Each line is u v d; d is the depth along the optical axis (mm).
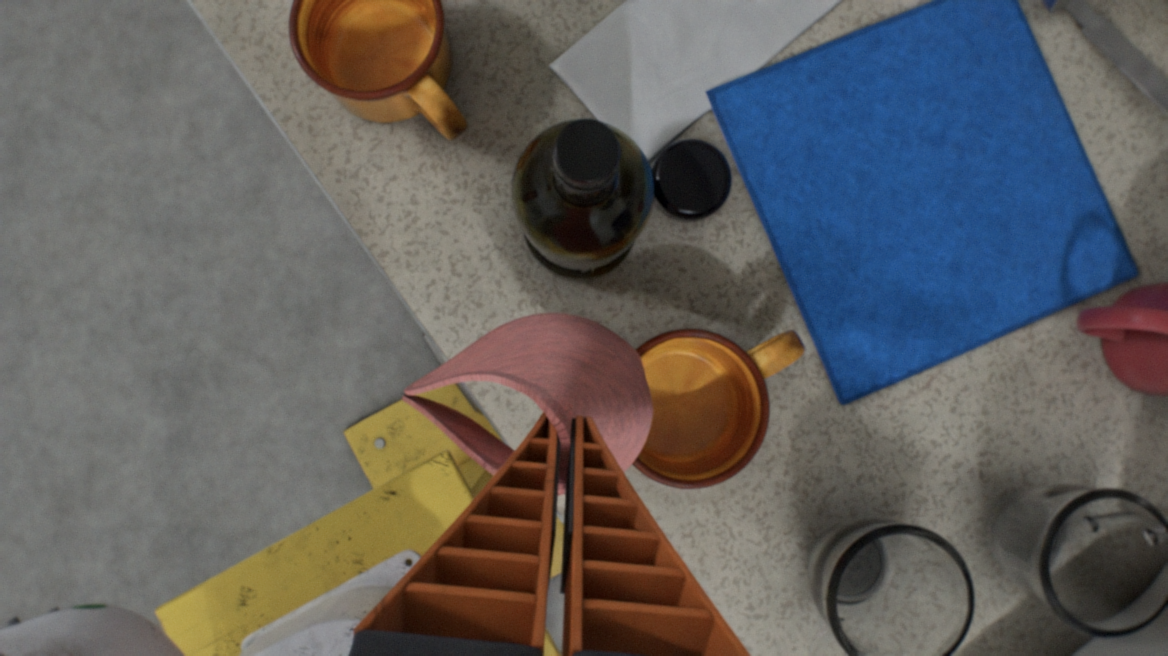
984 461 568
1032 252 574
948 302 571
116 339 1440
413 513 521
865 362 567
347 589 512
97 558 1420
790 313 571
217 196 1457
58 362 1436
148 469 1430
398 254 567
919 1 584
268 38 573
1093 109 583
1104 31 580
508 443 563
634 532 169
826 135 576
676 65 576
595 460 198
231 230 1454
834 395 569
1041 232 575
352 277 1455
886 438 568
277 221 1457
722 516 563
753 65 578
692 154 551
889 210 574
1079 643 563
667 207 552
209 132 1463
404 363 1449
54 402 1432
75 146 1456
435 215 569
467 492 523
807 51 578
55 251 1446
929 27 580
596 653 138
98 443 1430
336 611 462
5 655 241
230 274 1450
